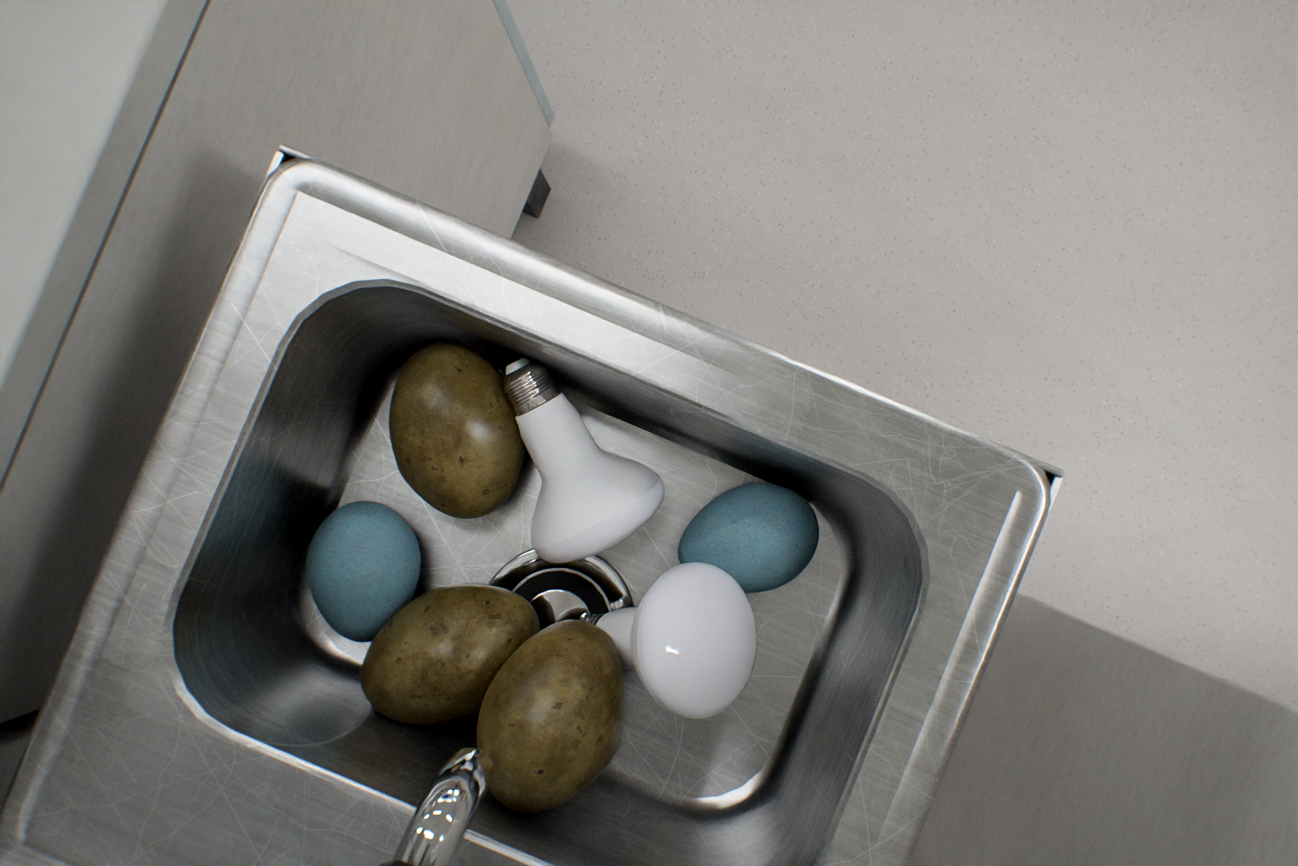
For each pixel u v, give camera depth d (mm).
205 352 529
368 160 810
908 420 528
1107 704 823
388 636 595
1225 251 1408
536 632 608
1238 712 652
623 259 1408
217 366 529
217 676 556
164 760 525
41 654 636
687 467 651
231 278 530
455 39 883
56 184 505
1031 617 1051
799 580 649
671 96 1414
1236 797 619
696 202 1410
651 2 1417
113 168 521
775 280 1407
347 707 600
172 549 528
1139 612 1396
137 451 652
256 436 540
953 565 527
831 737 576
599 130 1413
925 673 526
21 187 505
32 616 610
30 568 589
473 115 1000
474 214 1125
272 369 532
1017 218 1409
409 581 611
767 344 1405
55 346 533
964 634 526
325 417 603
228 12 562
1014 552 526
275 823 524
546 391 591
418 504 650
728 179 1411
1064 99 1414
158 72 525
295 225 532
